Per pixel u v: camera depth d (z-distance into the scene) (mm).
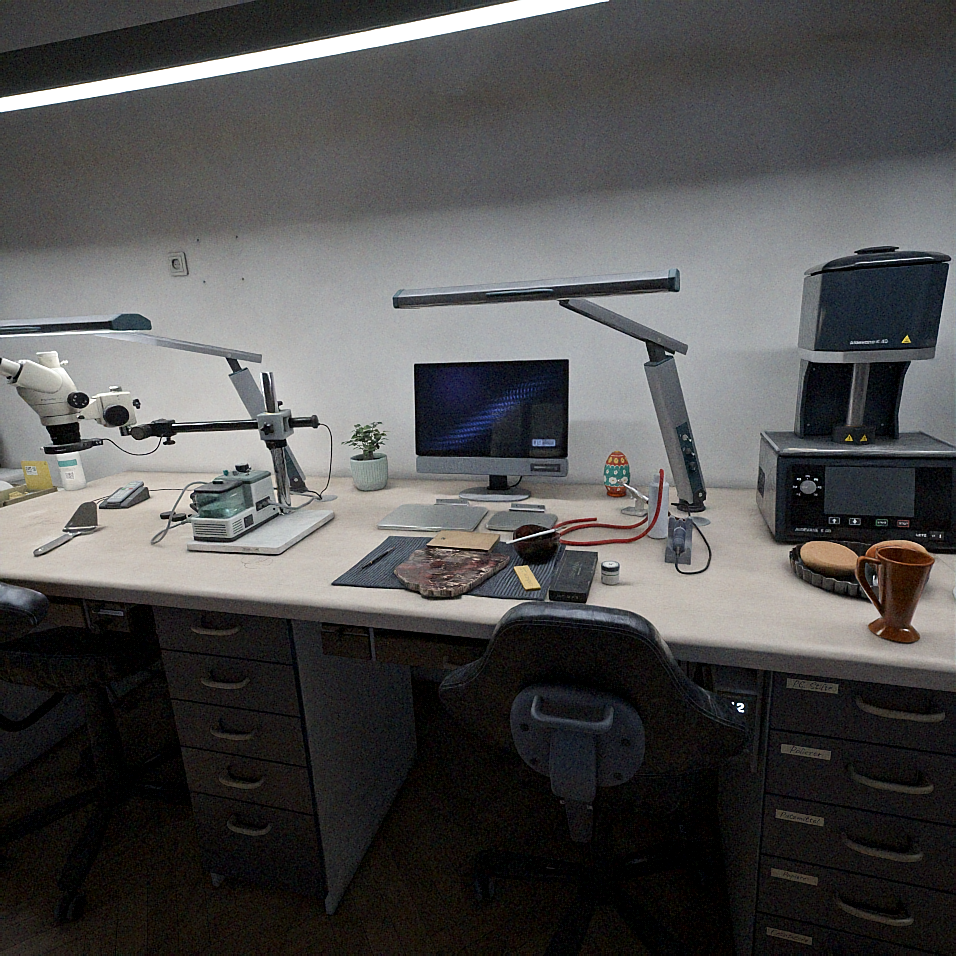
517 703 981
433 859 1741
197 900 1661
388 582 1339
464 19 1178
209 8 2001
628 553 1449
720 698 1030
